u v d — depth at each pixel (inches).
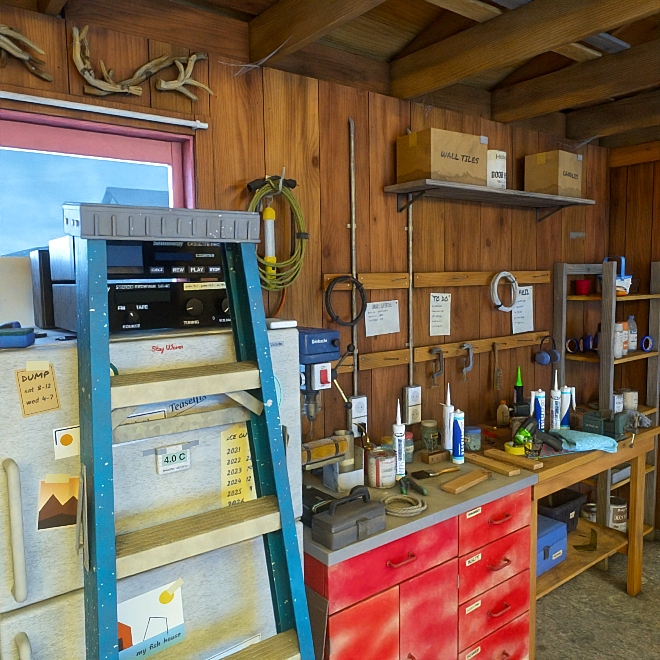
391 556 74.97
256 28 86.82
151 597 51.15
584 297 134.07
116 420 44.54
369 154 100.97
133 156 78.74
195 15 83.25
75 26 71.01
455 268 116.55
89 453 42.60
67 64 70.72
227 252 52.14
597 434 107.18
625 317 151.14
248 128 86.30
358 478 87.95
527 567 94.45
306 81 92.03
